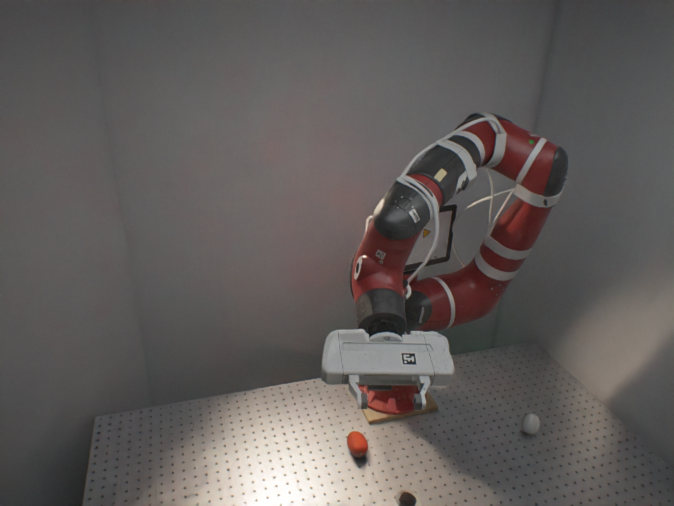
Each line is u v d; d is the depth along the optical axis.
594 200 1.489
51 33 1.141
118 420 1.377
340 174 1.572
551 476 1.258
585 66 1.470
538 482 1.241
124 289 1.500
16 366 1.251
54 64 1.163
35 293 1.251
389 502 1.179
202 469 1.244
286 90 1.418
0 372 1.218
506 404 1.479
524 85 1.628
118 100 1.306
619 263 1.427
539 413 1.451
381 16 1.410
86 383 1.455
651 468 1.290
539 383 1.565
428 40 1.476
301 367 1.844
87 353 1.434
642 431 1.411
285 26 1.348
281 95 1.420
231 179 1.479
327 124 1.493
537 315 1.785
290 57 1.385
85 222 1.331
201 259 1.556
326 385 1.527
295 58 1.390
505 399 1.498
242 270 1.612
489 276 1.263
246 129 1.431
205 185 1.464
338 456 1.292
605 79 1.409
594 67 1.440
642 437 1.413
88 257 1.364
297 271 1.672
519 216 1.138
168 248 1.511
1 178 1.117
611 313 1.472
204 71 1.337
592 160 1.481
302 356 1.825
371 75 1.471
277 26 1.343
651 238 1.322
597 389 1.553
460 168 0.951
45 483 1.409
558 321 1.687
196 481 1.213
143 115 1.338
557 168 1.055
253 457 1.281
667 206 1.270
